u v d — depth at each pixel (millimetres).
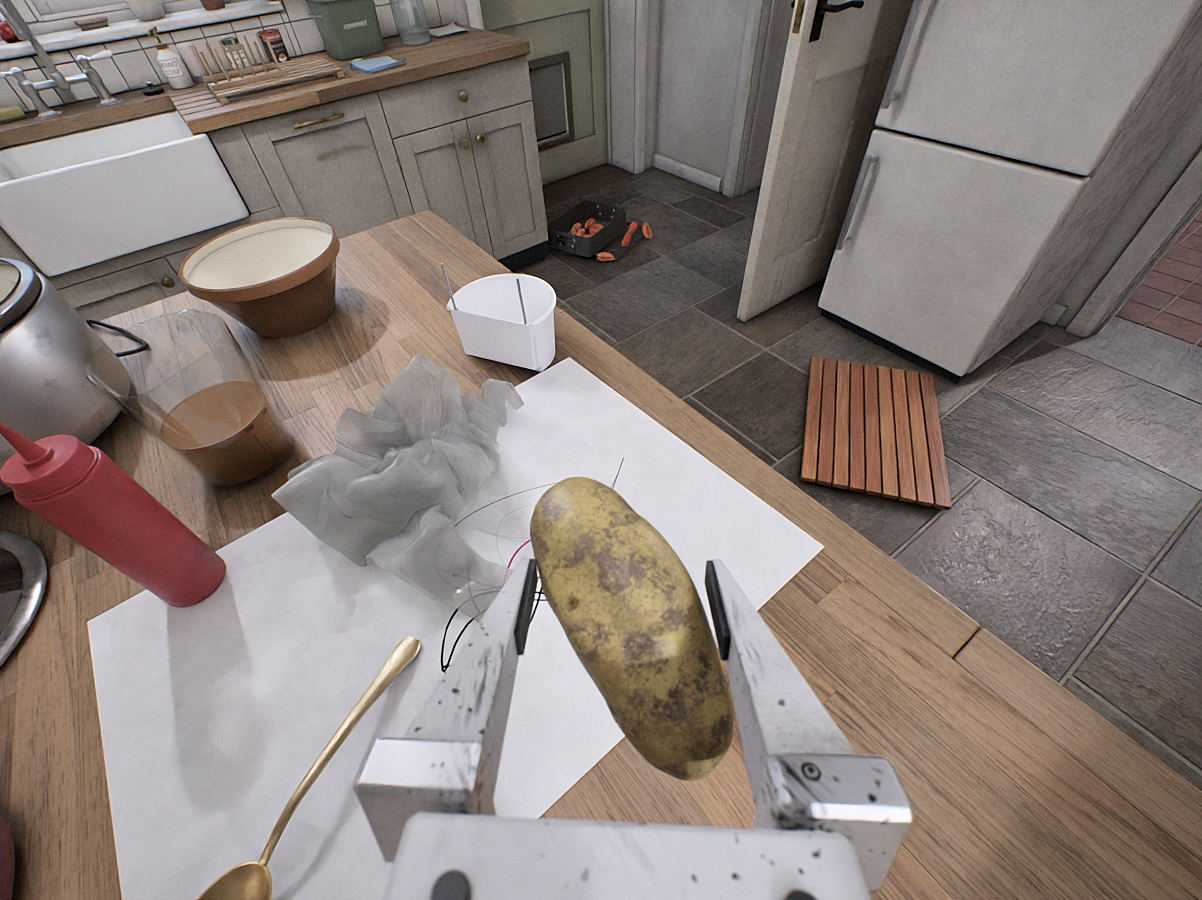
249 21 1921
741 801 333
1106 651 1224
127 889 324
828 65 1594
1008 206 1456
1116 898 291
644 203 3035
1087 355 1907
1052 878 298
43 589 470
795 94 1584
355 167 1888
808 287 2332
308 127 1733
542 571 173
